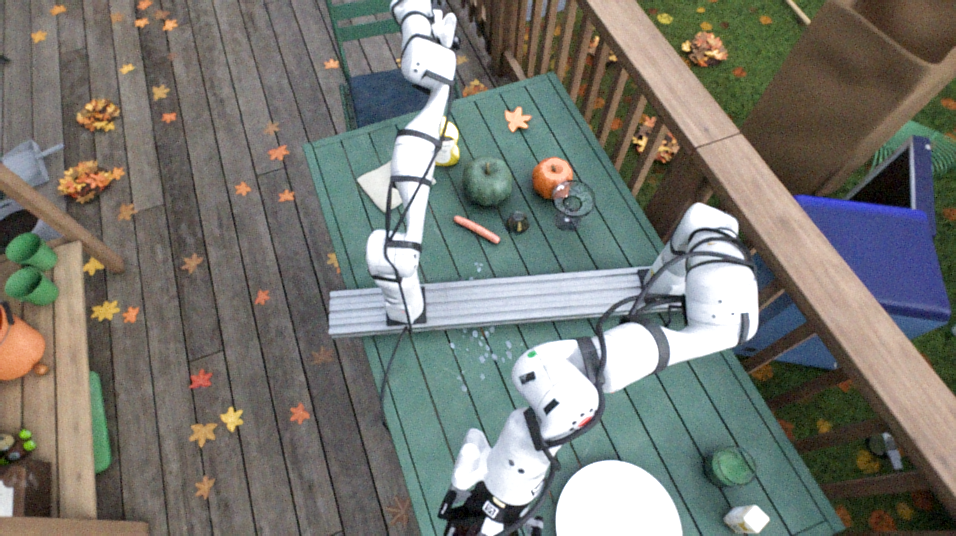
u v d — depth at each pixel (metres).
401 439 1.267
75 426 1.737
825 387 1.369
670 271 1.244
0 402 1.777
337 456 1.957
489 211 1.557
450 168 1.630
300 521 1.861
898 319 1.609
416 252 1.096
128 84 2.829
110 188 2.523
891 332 1.152
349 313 1.373
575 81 2.143
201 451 1.985
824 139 2.075
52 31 3.023
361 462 1.946
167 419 2.028
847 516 1.844
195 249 2.365
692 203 1.585
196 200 2.489
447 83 1.127
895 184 1.935
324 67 2.868
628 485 1.203
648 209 1.910
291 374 2.100
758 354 1.585
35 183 2.526
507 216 1.548
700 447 1.249
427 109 1.134
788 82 2.083
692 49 2.836
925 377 1.107
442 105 1.132
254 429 2.006
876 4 1.983
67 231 2.004
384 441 1.979
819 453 1.938
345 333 1.353
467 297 1.388
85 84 2.833
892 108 1.798
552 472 0.650
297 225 2.414
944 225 2.360
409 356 1.360
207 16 3.065
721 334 0.731
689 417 1.281
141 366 2.125
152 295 2.266
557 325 1.392
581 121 1.706
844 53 1.853
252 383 2.086
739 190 1.325
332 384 2.079
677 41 2.917
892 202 1.920
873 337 1.147
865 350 1.135
